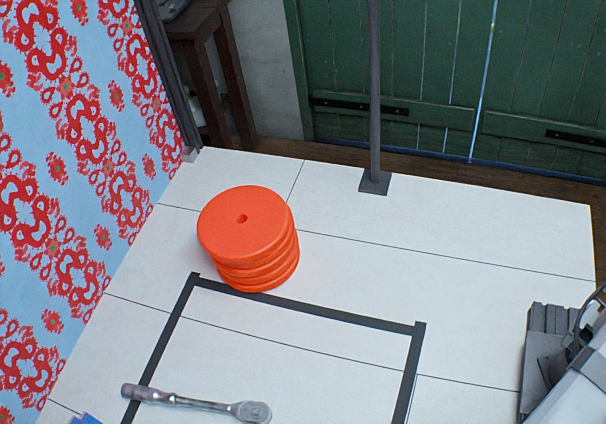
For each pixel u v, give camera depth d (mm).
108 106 807
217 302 846
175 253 927
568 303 766
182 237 951
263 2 1784
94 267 843
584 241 843
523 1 1490
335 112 2143
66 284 771
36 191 674
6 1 540
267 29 1882
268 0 1771
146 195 976
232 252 760
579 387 288
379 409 694
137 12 822
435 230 900
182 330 815
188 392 739
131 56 839
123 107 849
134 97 876
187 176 1063
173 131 1034
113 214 877
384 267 860
